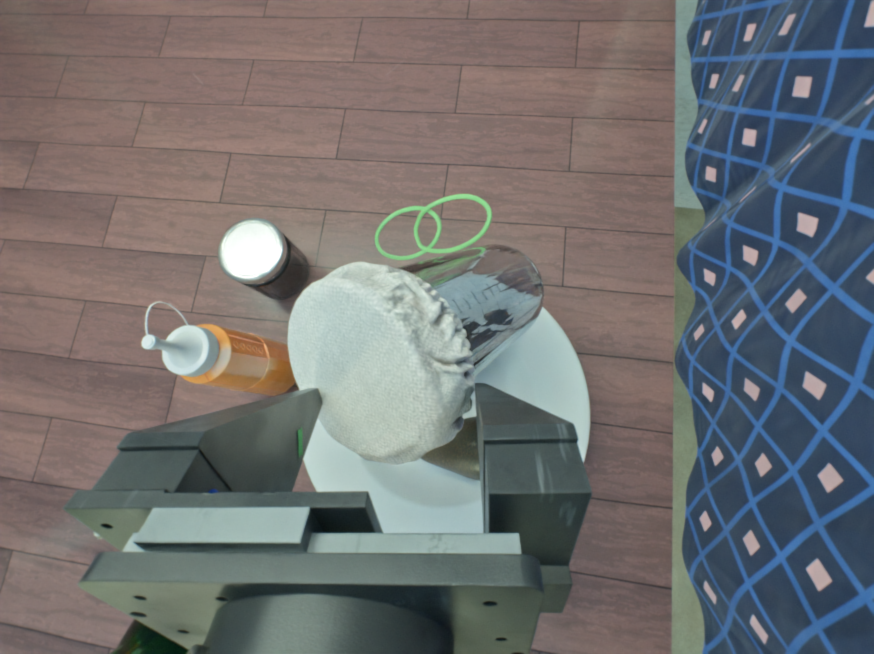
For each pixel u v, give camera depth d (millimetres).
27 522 463
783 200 303
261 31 578
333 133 531
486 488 108
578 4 536
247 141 542
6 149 578
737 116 384
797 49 315
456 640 102
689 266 433
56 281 525
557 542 110
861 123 242
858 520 233
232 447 129
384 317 166
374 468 413
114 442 473
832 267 262
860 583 224
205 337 316
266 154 534
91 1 622
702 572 361
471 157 505
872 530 223
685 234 1173
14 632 440
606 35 522
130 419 477
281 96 551
